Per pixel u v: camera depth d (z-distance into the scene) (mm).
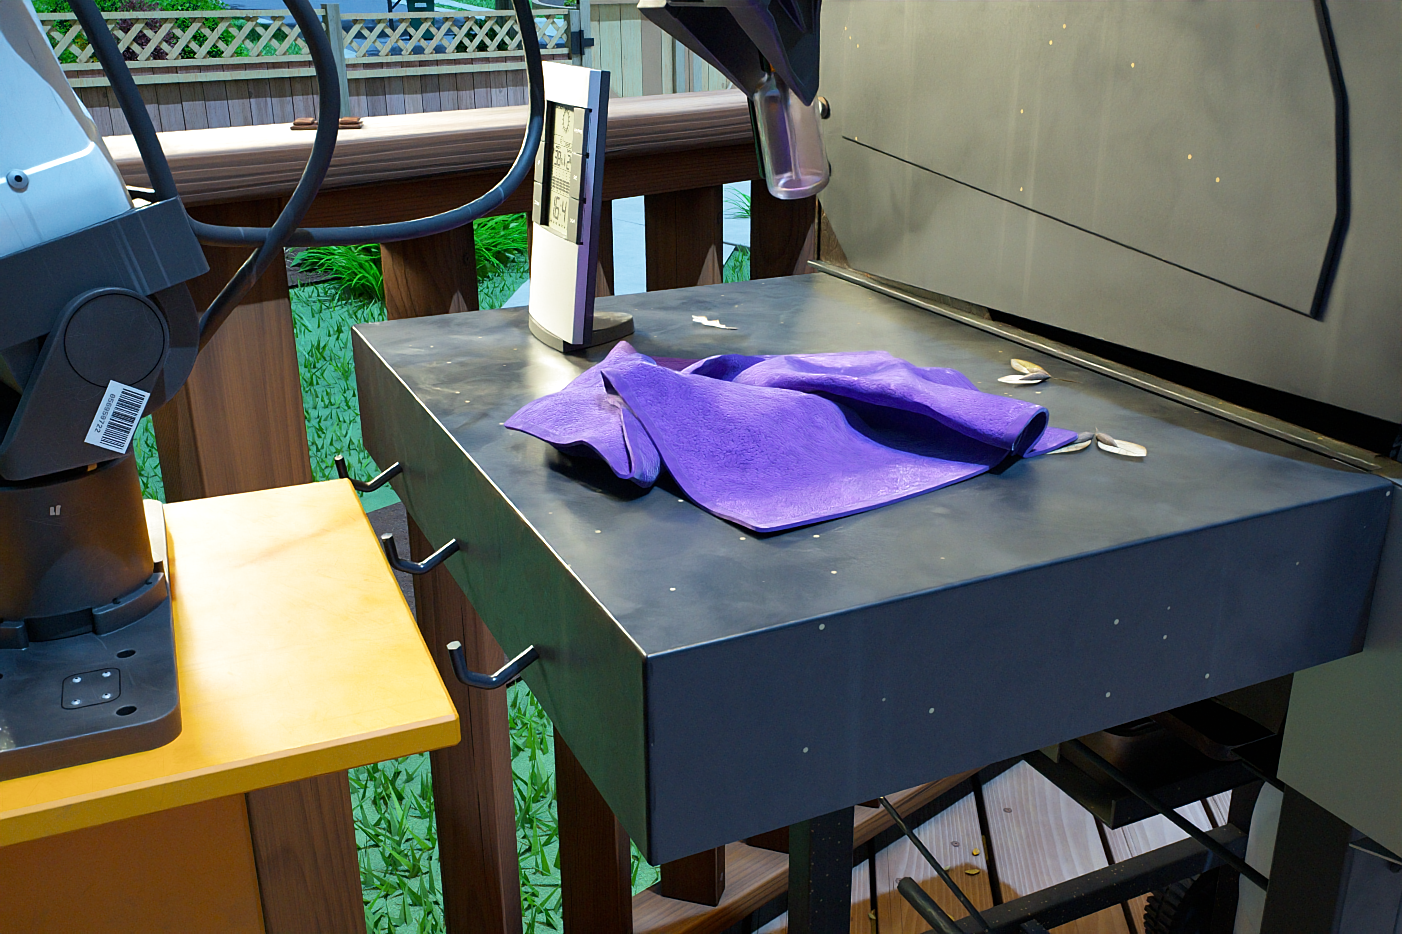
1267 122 575
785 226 1357
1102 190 674
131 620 462
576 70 701
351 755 411
